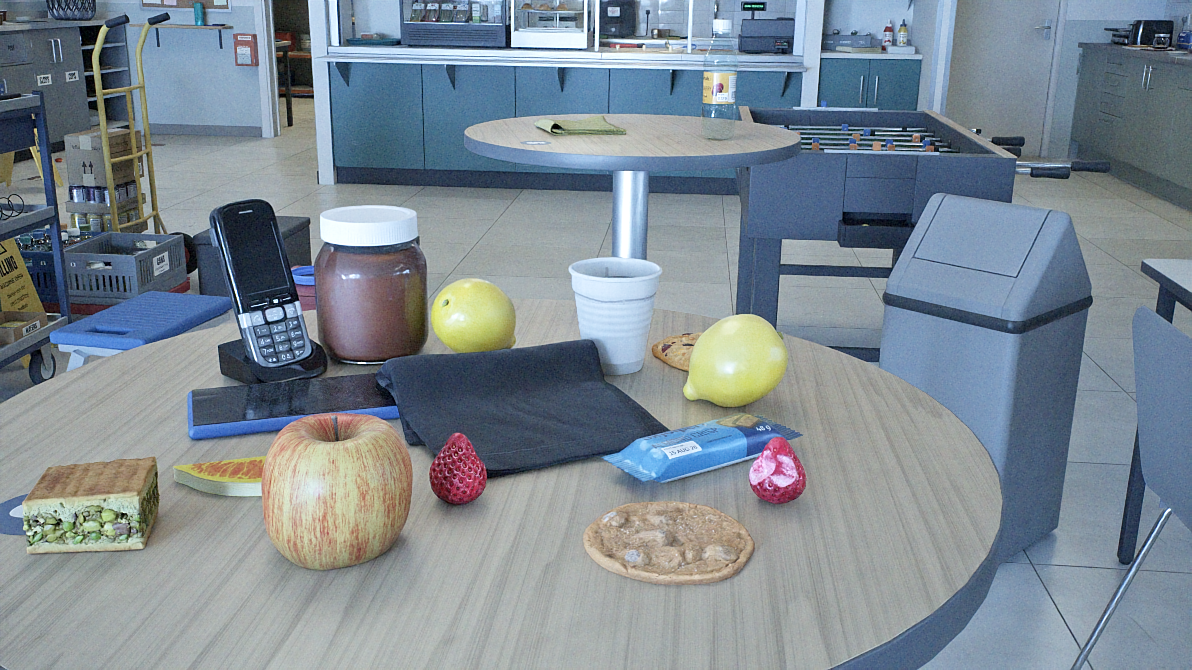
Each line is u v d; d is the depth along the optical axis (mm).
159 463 702
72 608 542
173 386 834
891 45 7667
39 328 3832
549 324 998
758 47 7614
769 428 721
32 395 812
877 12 7732
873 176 3411
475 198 7403
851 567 589
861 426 778
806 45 7272
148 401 804
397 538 612
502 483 681
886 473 704
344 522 563
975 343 2648
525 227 6554
